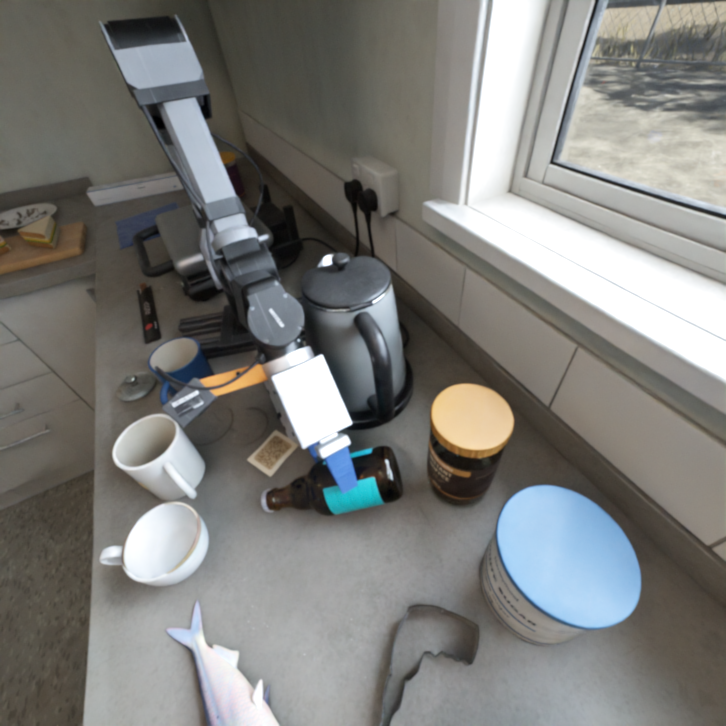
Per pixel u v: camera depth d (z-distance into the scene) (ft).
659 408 1.201
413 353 2.227
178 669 1.268
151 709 1.208
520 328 1.644
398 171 2.071
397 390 1.871
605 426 1.427
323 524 1.564
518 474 1.648
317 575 1.429
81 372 4.110
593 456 1.518
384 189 2.088
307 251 3.179
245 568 1.467
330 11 2.061
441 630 1.279
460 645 1.248
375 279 1.530
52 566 4.401
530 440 1.760
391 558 1.451
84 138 4.384
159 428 1.701
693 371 0.950
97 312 2.797
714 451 1.105
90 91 4.182
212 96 4.693
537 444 1.743
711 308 1.076
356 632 1.294
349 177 2.670
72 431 4.505
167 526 1.541
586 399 1.459
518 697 1.154
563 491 1.157
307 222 3.571
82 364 4.060
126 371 2.318
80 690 3.606
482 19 1.233
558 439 1.672
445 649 1.243
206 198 1.401
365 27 1.837
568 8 1.262
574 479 1.611
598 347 1.347
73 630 3.939
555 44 1.334
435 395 1.994
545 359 1.578
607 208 1.390
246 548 1.520
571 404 1.543
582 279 1.222
